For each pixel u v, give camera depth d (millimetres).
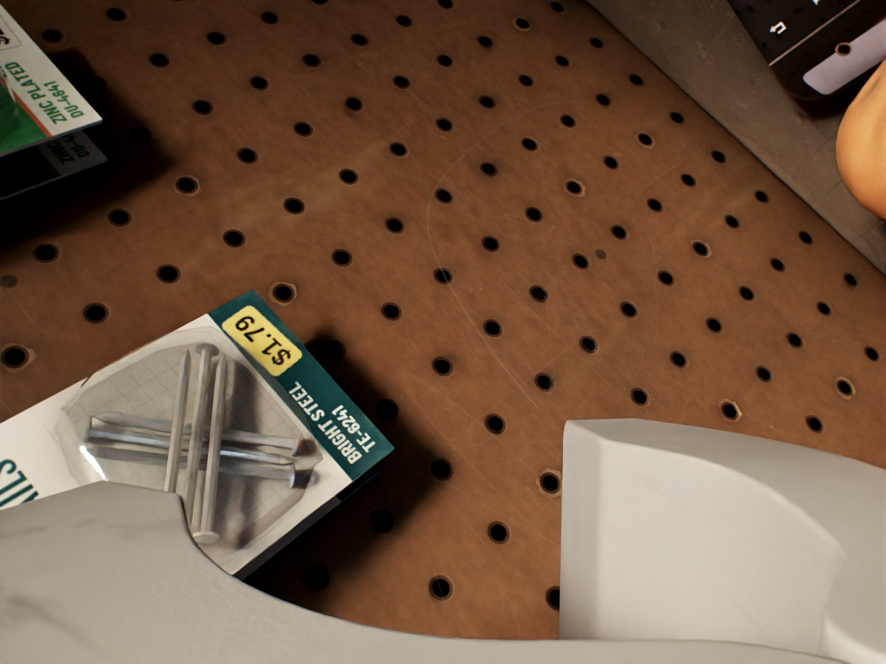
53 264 254
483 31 364
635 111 367
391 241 295
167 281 262
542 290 304
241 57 316
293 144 303
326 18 339
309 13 338
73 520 92
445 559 244
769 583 84
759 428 302
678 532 100
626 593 111
